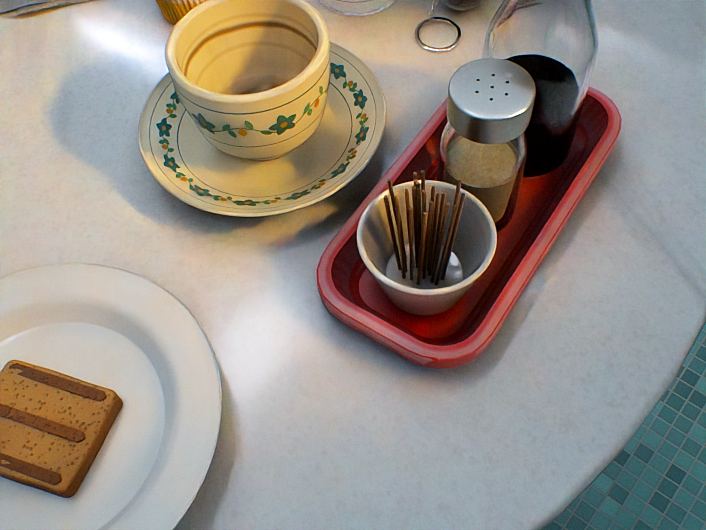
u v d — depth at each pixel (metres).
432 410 0.354
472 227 0.370
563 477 0.335
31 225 0.423
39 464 0.329
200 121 0.384
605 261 0.393
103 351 0.370
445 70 0.473
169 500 0.318
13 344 0.374
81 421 0.339
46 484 0.324
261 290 0.394
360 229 0.357
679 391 1.145
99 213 0.426
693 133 0.436
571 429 0.346
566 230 0.405
